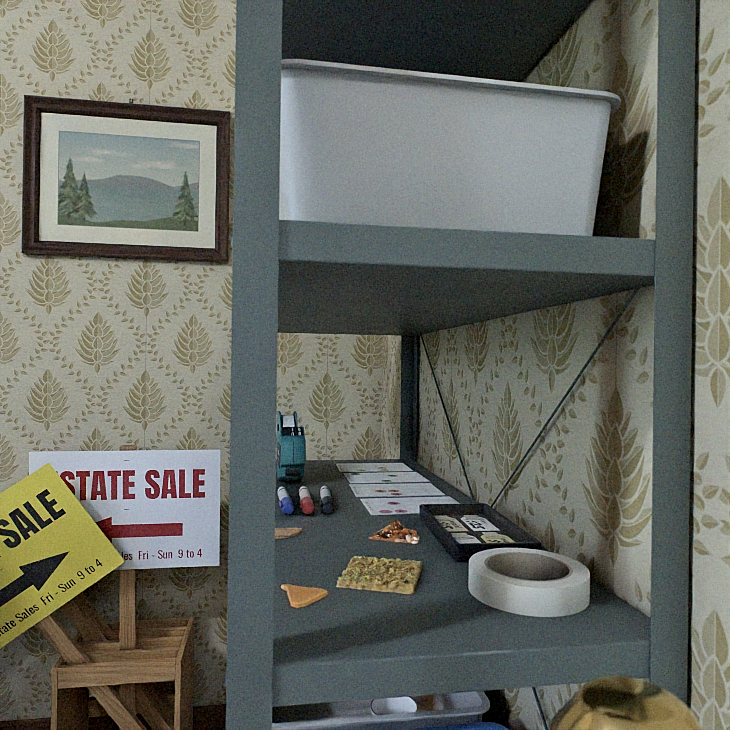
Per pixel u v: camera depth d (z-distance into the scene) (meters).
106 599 1.659
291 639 0.452
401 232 0.426
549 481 0.704
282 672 0.413
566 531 0.662
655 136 0.516
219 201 1.692
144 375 1.675
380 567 0.597
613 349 0.575
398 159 0.478
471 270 0.442
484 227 0.496
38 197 1.621
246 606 0.407
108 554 1.411
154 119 1.669
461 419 1.033
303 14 0.647
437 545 0.698
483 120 0.487
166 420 1.685
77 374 1.647
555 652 0.445
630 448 0.546
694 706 0.459
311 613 0.501
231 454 0.405
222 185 1.694
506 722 0.820
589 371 0.618
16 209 1.622
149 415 1.678
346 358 1.768
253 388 0.407
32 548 1.374
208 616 1.704
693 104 0.462
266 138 0.409
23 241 1.599
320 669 0.417
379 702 0.880
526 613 0.503
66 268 1.642
